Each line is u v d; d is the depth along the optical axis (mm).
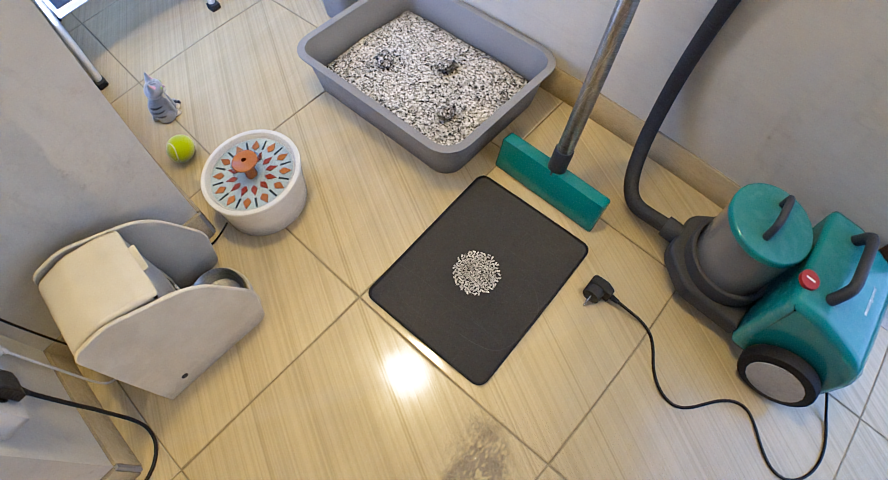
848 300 655
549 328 895
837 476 745
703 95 863
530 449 800
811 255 695
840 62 632
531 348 879
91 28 1348
